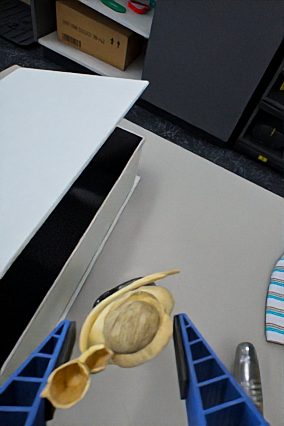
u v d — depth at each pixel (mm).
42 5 1327
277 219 451
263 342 325
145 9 1360
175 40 1229
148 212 363
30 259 274
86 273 288
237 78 1286
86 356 77
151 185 389
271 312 341
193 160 451
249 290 357
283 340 325
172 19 1171
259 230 422
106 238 318
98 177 357
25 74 282
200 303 321
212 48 1217
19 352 179
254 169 1682
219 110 1423
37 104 245
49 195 174
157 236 348
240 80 1289
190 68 1303
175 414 254
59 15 1361
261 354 316
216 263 360
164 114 1588
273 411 287
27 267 269
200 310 317
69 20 1371
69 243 297
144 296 90
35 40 1402
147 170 402
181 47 1244
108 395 243
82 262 257
